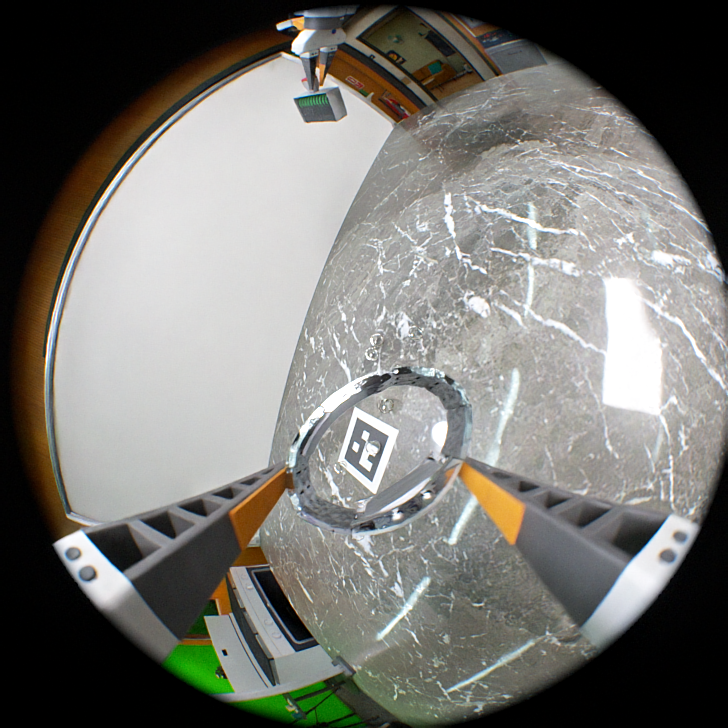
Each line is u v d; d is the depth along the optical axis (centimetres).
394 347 32.5
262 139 38.4
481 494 6.8
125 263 26.4
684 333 5.6
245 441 53.9
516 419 18.2
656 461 6.6
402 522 7.1
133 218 24.1
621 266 11.1
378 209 47.9
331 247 62.2
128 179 17.9
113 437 28.3
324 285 57.3
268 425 58.0
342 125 52.2
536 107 15.6
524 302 19.7
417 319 30.5
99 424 25.4
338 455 35.9
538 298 18.5
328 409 8.9
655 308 8.3
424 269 31.7
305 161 49.4
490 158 25.0
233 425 51.4
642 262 9.0
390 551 23.4
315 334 53.0
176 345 39.8
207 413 46.6
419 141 44.5
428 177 36.6
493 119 24.7
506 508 5.1
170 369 39.3
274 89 30.8
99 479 23.2
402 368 9.4
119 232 22.5
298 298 58.8
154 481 35.9
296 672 33.7
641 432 8.6
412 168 42.4
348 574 26.9
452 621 13.7
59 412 15.4
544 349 17.4
